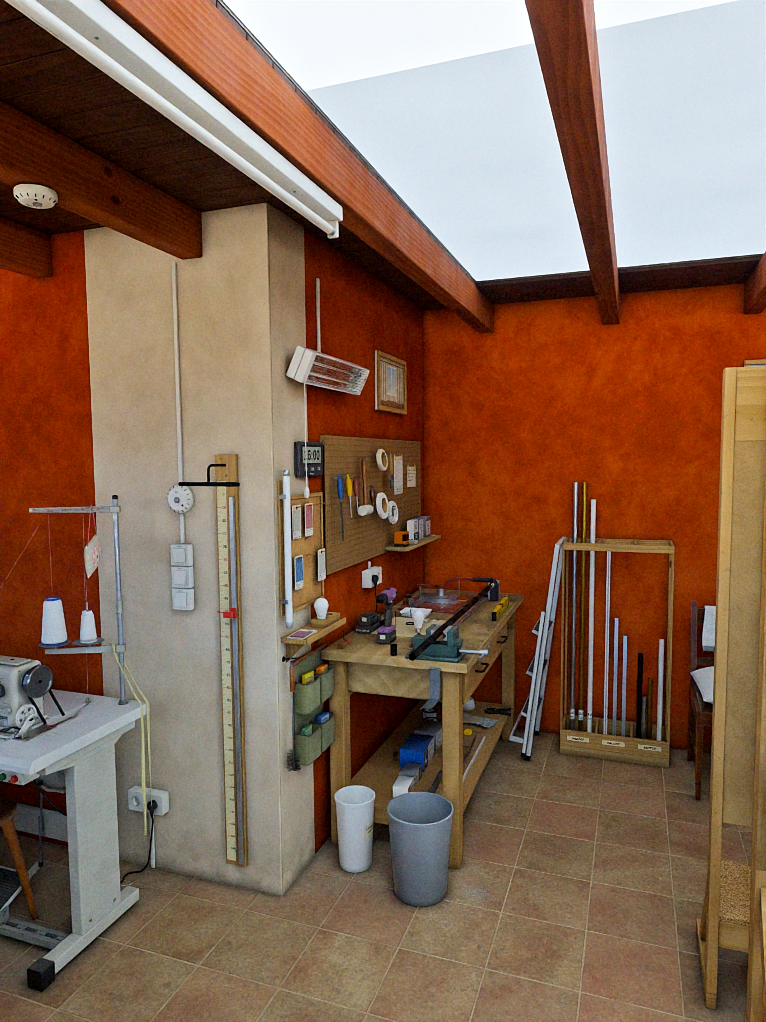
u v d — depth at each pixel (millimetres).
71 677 2976
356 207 2125
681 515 3919
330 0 1439
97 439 2828
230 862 2745
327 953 2387
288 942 2443
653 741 3798
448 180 2380
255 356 2552
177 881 2803
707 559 3891
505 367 4188
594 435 4045
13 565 3039
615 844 3042
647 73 1725
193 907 2639
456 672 2772
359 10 1472
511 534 4256
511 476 4228
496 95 1823
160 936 2480
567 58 1311
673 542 3944
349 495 3097
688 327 3831
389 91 1799
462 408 4298
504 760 3894
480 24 1524
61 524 2928
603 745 3891
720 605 2034
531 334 4121
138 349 2725
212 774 2765
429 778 3244
